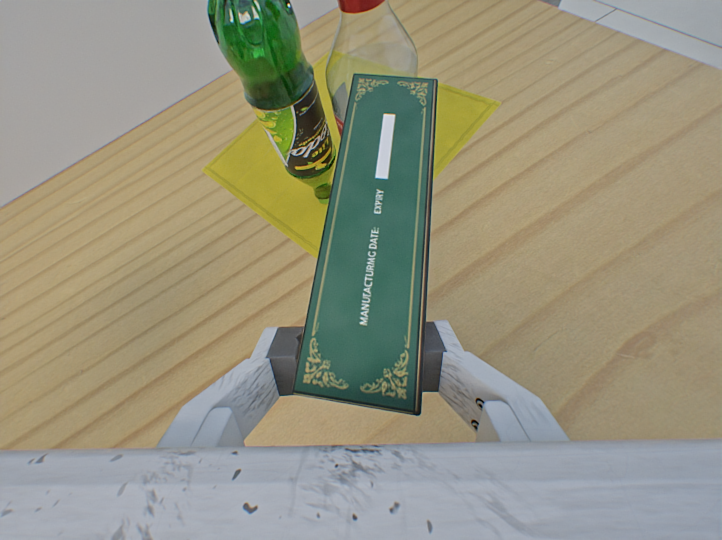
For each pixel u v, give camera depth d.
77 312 0.385
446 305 0.285
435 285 0.295
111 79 0.476
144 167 0.489
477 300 0.280
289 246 0.355
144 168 0.488
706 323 0.234
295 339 0.087
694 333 0.233
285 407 0.277
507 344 0.259
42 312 0.399
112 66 0.465
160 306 0.360
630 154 0.309
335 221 0.090
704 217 0.268
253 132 0.464
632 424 0.218
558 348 0.249
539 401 0.060
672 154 0.299
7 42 0.390
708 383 0.218
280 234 0.366
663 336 0.237
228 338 0.321
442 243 0.313
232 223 0.392
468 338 0.268
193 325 0.338
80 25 0.413
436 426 0.244
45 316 0.394
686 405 0.216
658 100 0.330
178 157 0.480
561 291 0.267
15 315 0.408
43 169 0.522
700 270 0.251
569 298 0.264
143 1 0.428
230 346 0.316
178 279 0.371
